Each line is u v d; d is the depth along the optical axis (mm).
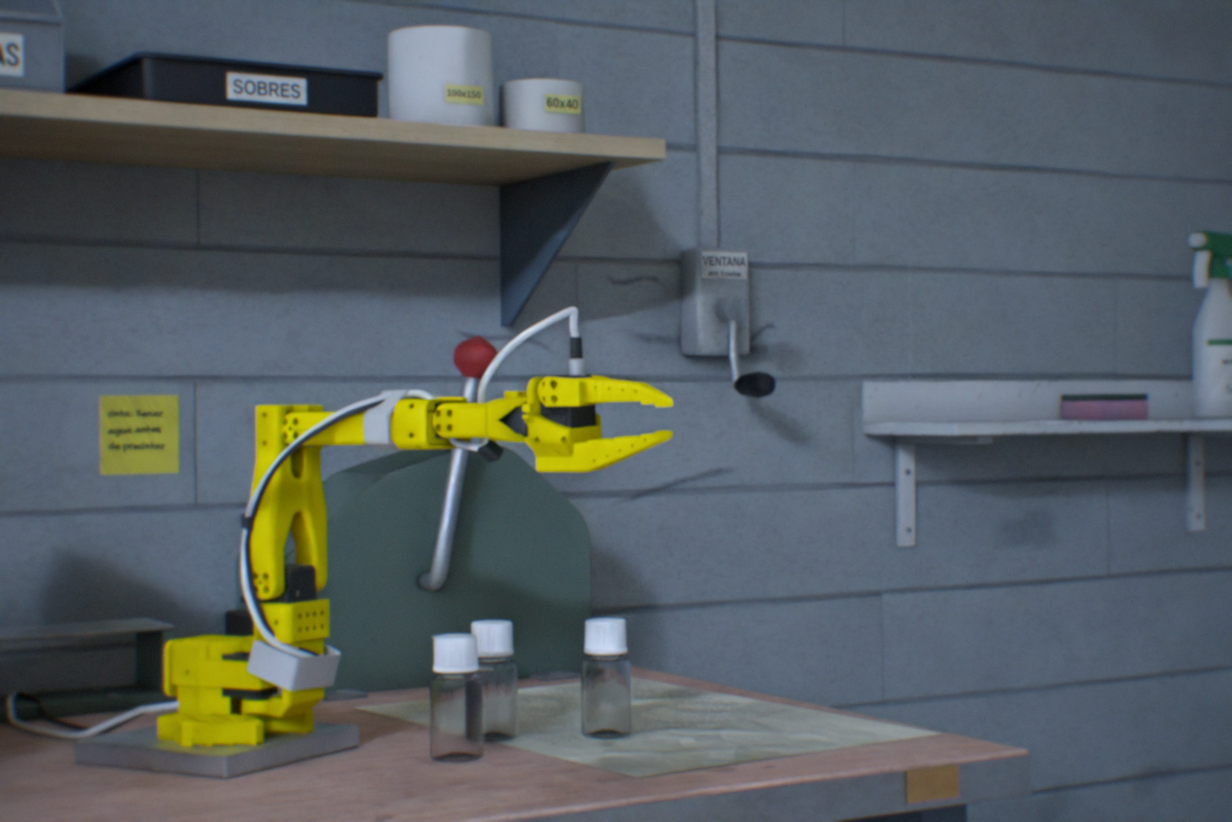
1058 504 2512
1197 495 2620
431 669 1856
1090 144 2546
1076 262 2532
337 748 1506
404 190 2058
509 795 1330
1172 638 2608
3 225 1852
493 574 1890
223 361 1956
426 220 2070
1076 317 2531
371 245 2038
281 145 1772
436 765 1445
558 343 2148
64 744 1564
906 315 2392
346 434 1408
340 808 1295
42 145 1765
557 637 1925
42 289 1869
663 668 2211
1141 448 2586
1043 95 2507
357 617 1819
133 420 1909
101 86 1749
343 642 1812
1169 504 2609
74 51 1888
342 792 1349
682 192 2232
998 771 1475
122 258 1907
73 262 1884
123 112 1632
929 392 2402
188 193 1941
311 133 1714
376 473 1958
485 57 1888
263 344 1977
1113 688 2553
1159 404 2596
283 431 1434
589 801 1307
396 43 1879
